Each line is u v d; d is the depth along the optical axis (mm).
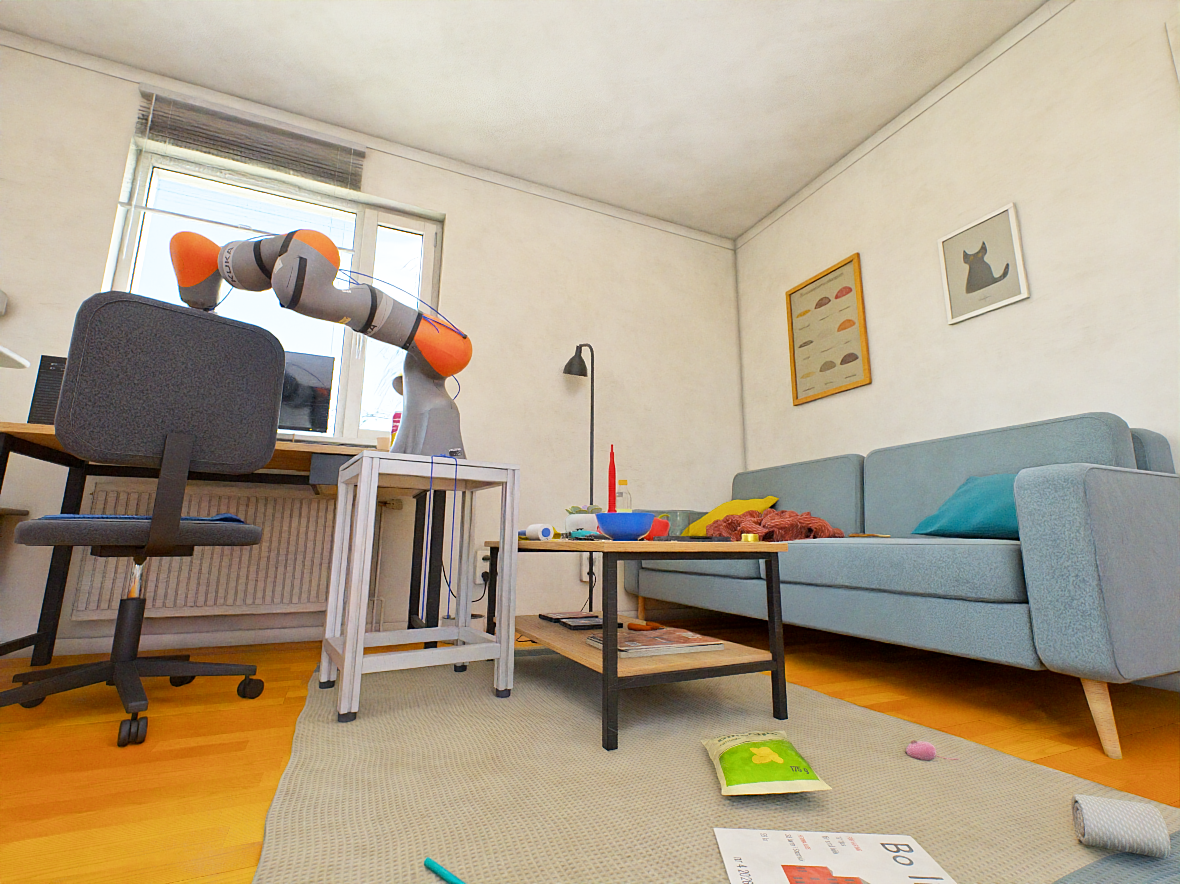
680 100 2547
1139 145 1800
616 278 3288
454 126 2718
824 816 841
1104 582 1092
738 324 3632
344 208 2784
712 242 3655
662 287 3421
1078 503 1127
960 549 1341
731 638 2444
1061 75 2026
